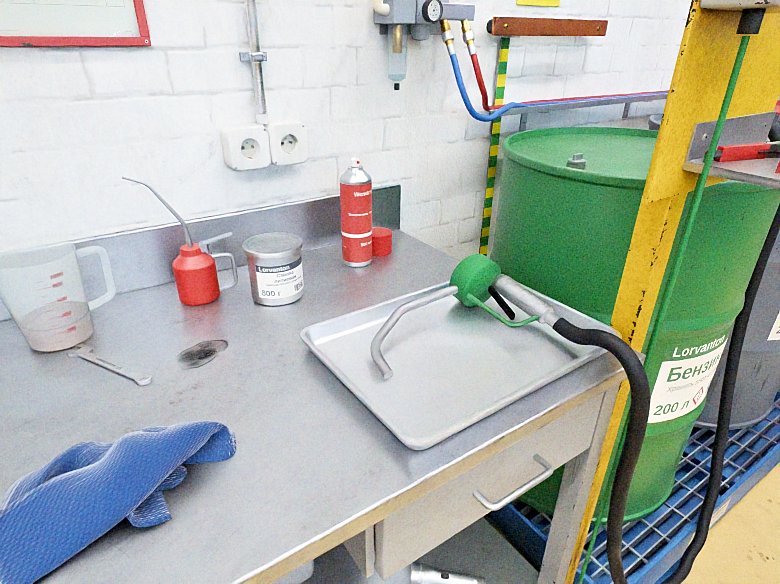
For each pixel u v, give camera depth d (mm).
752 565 1385
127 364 763
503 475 703
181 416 661
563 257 1010
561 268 1021
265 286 909
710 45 613
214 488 557
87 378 731
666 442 1166
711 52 620
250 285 940
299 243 918
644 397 729
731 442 1555
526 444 706
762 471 1494
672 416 1122
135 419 655
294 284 928
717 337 1055
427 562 1160
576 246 984
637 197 893
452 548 1192
